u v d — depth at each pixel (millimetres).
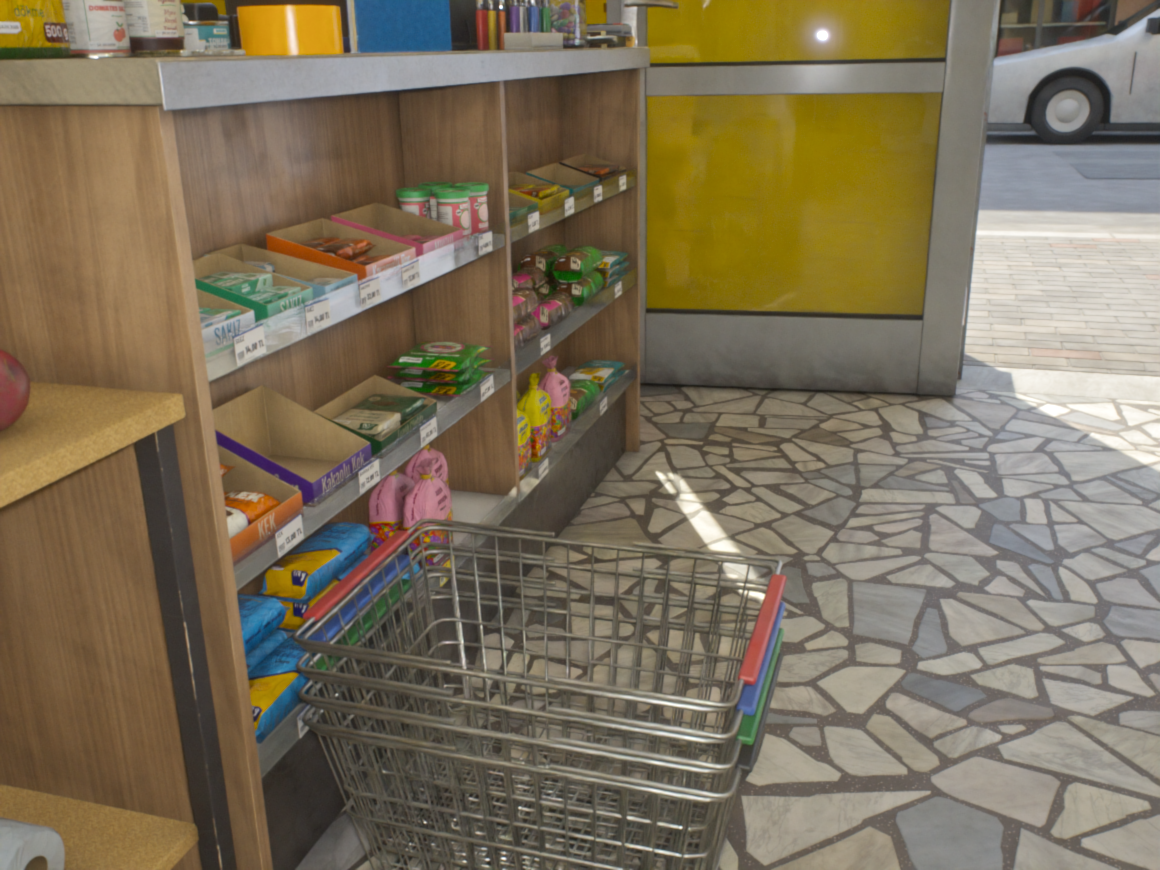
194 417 1022
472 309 1775
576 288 2174
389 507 1585
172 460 998
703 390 3101
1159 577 1982
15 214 1008
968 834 1351
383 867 1243
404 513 1579
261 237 1384
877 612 1878
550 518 2133
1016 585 1964
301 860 1326
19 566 1150
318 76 1130
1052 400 2956
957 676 1687
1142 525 2193
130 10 1202
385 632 1337
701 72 2846
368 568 1280
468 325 1786
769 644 1165
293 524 1189
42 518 1119
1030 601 1905
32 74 942
